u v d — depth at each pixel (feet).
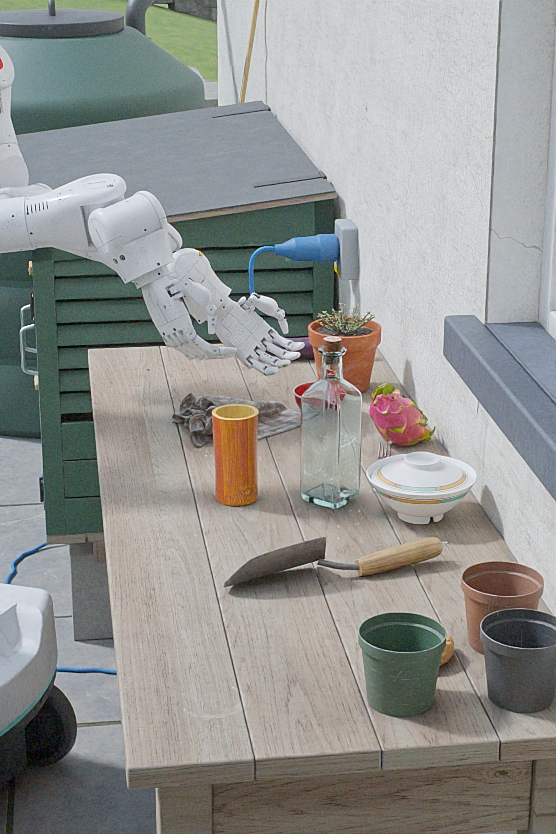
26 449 16.341
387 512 7.824
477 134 7.697
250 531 7.608
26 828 10.145
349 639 6.594
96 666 12.108
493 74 7.414
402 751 5.825
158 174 12.494
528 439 6.552
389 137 9.699
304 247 10.896
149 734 5.902
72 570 12.282
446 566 7.249
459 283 8.173
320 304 11.676
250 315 8.923
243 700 6.136
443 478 7.582
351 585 7.065
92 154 13.559
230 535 7.564
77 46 15.923
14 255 15.933
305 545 7.016
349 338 9.232
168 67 16.427
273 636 6.618
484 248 7.699
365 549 7.419
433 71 8.496
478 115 7.672
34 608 10.277
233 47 17.685
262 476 8.254
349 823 6.064
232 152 12.950
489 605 6.355
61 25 15.998
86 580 12.326
